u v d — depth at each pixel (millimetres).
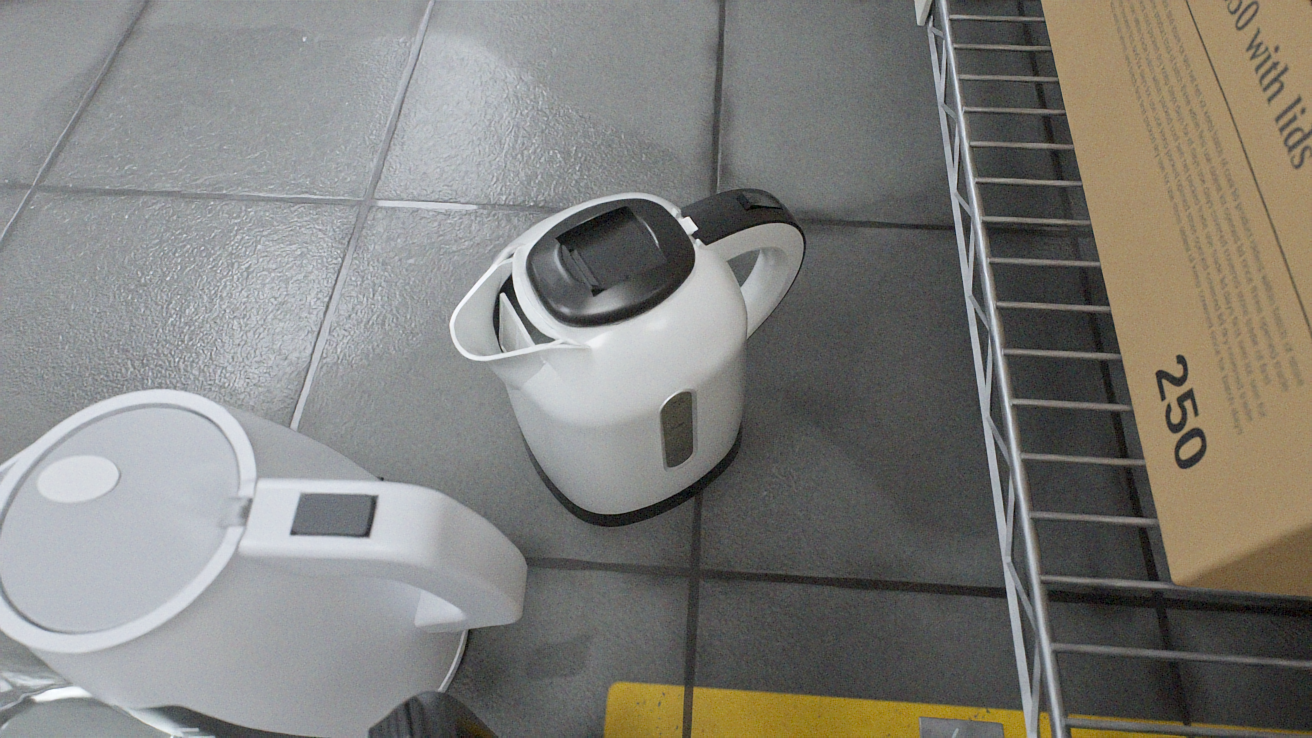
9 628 273
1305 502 283
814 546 530
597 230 417
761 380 592
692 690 487
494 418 580
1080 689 484
